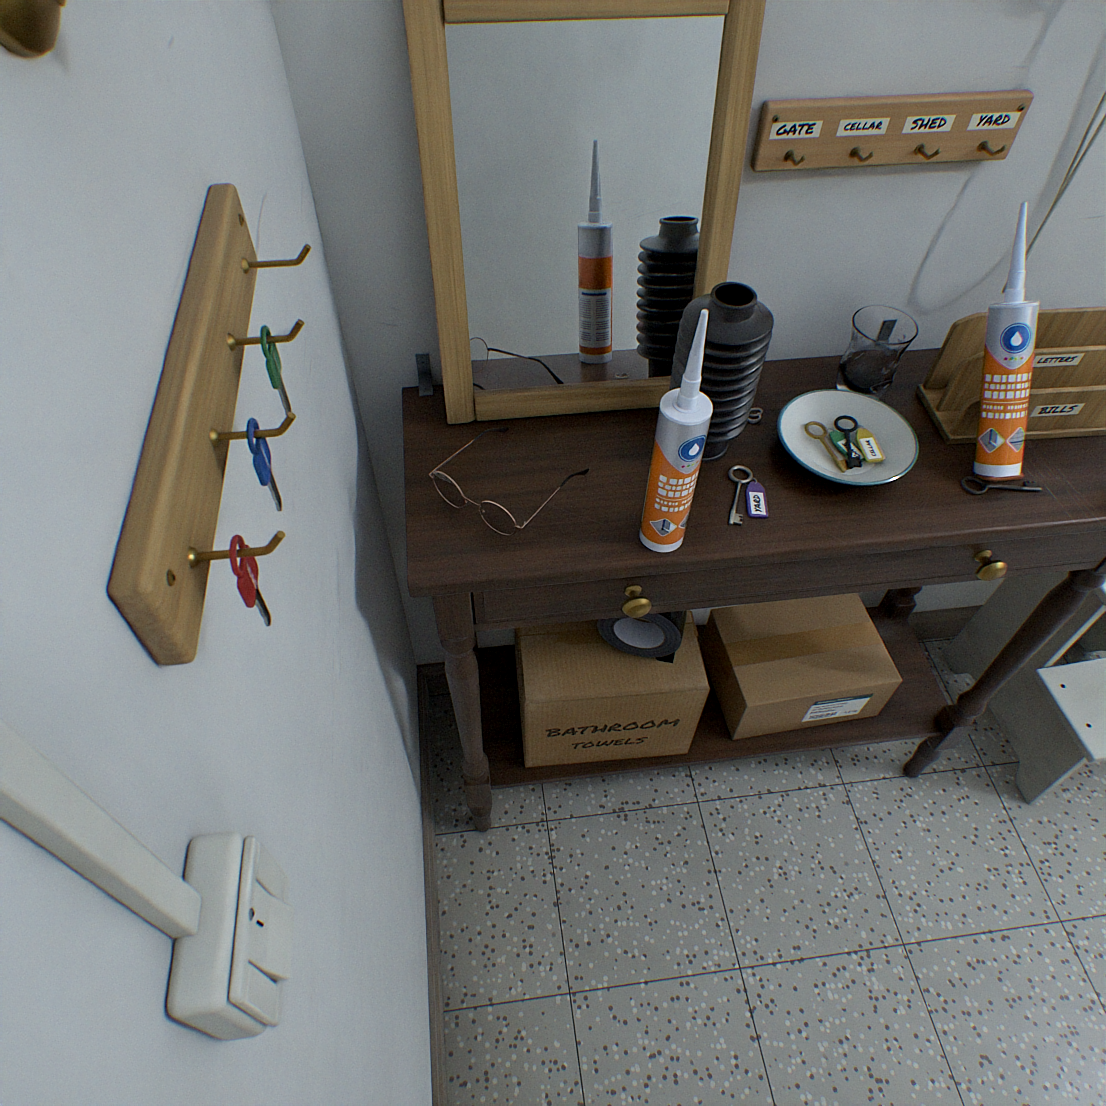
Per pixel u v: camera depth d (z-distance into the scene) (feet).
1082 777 5.353
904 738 4.798
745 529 3.022
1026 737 5.155
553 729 4.255
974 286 3.574
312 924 1.855
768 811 5.176
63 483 0.900
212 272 1.390
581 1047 4.352
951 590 5.593
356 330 3.333
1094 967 4.637
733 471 3.210
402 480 4.049
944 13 2.678
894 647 5.156
